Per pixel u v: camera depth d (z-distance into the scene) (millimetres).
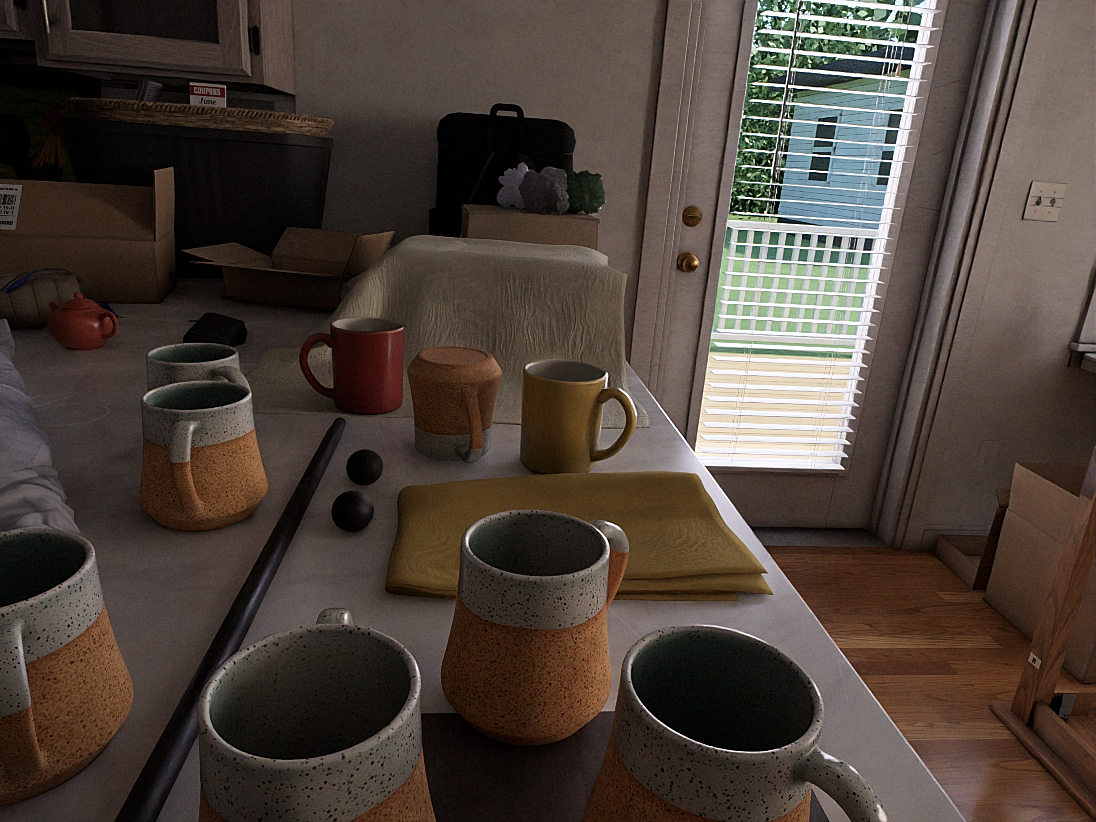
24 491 509
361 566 553
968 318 2350
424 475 718
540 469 734
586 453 734
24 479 519
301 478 664
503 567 440
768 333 2386
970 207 2253
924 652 2038
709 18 2121
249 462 597
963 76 2240
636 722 282
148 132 1492
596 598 382
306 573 539
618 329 1089
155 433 559
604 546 398
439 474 722
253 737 312
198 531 585
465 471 734
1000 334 2398
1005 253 2311
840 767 264
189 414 553
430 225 1922
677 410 2500
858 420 2567
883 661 1986
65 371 946
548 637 370
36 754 314
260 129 1539
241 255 1519
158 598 497
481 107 2031
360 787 256
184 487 539
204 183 1558
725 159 2242
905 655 2019
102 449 723
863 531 2712
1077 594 1649
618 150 2102
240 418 582
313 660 318
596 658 392
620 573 452
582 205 1517
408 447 783
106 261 1312
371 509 600
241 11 1610
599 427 741
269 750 323
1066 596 1648
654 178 2119
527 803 359
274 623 480
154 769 344
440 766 377
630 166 2119
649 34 2013
